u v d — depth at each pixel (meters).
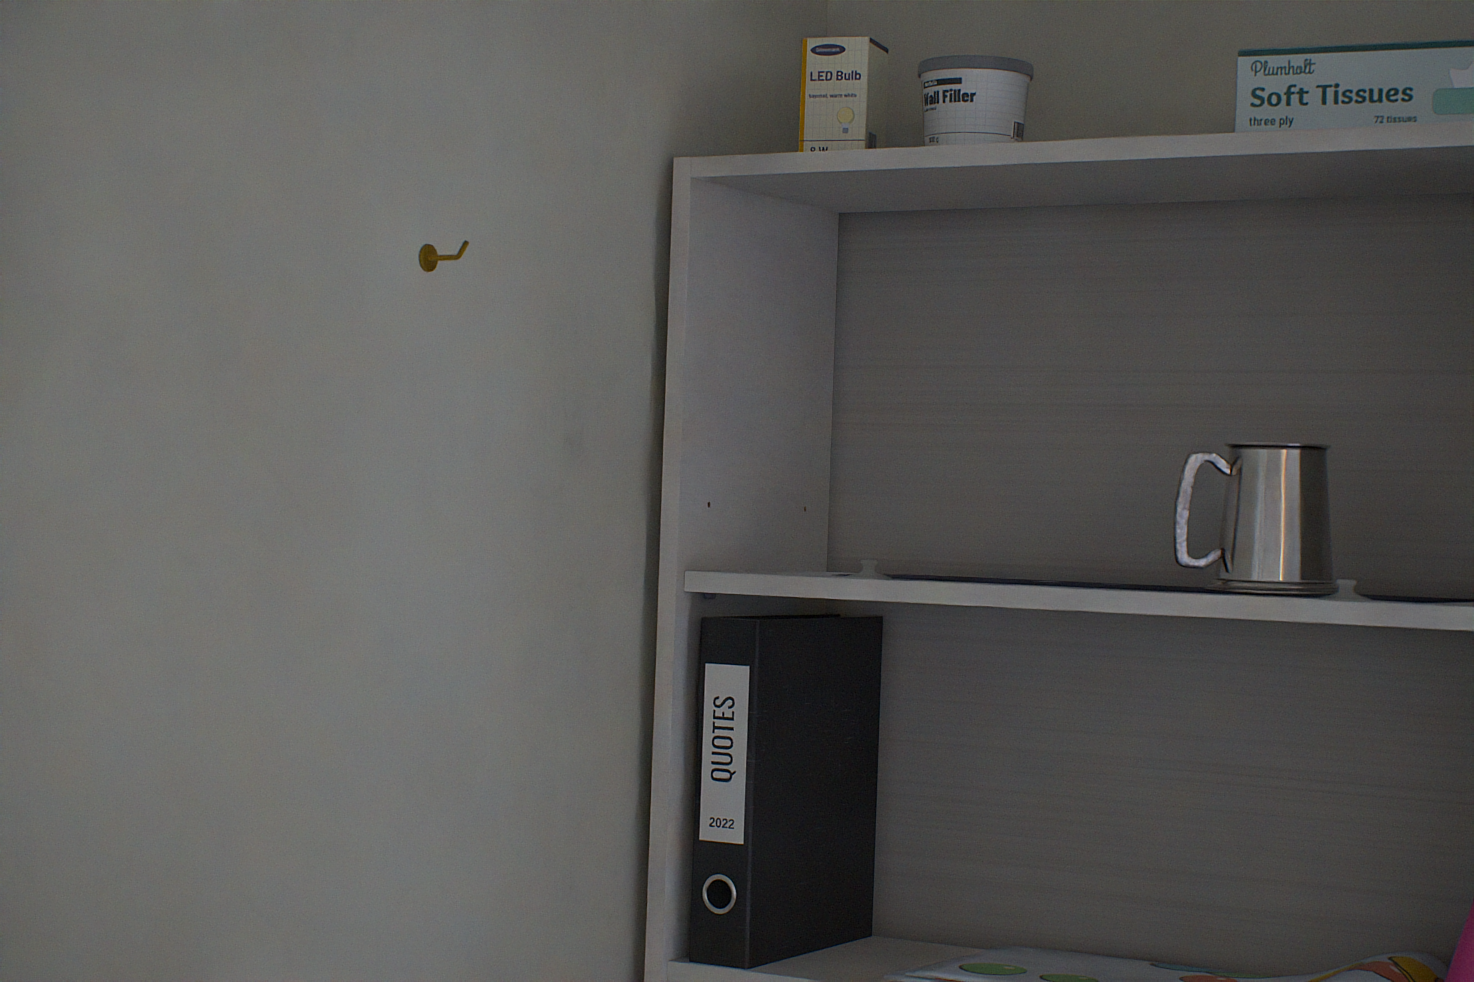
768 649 2.391
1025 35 2.577
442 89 2.163
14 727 1.789
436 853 2.179
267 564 1.998
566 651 2.328
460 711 2.202
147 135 1.881
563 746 2.327
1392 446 2.354
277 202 1.998
